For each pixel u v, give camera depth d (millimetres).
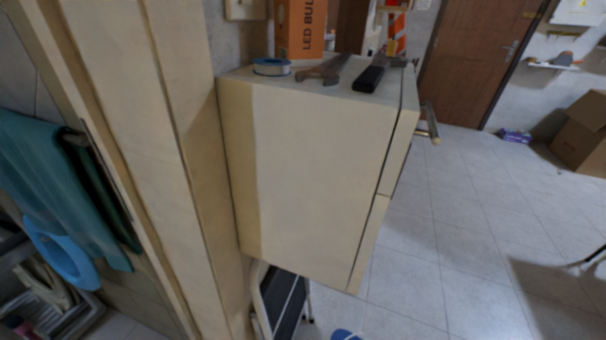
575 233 1753
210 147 300
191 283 441
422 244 1582
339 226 337
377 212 303
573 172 2490
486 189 2145
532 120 3012
